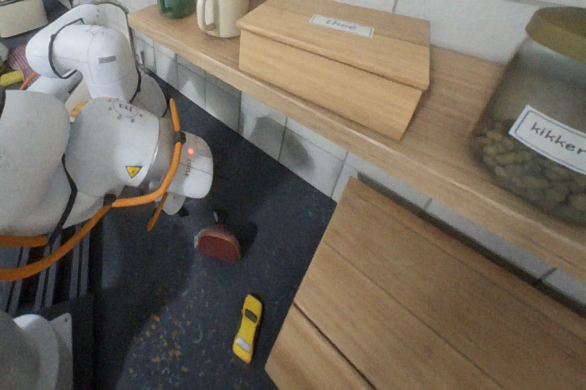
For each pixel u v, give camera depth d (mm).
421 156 189
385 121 206
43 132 186
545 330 234
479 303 259
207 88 774
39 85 500
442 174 175
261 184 583
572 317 239
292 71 261
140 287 422
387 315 259
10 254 472
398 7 353
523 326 239
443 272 287
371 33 236
